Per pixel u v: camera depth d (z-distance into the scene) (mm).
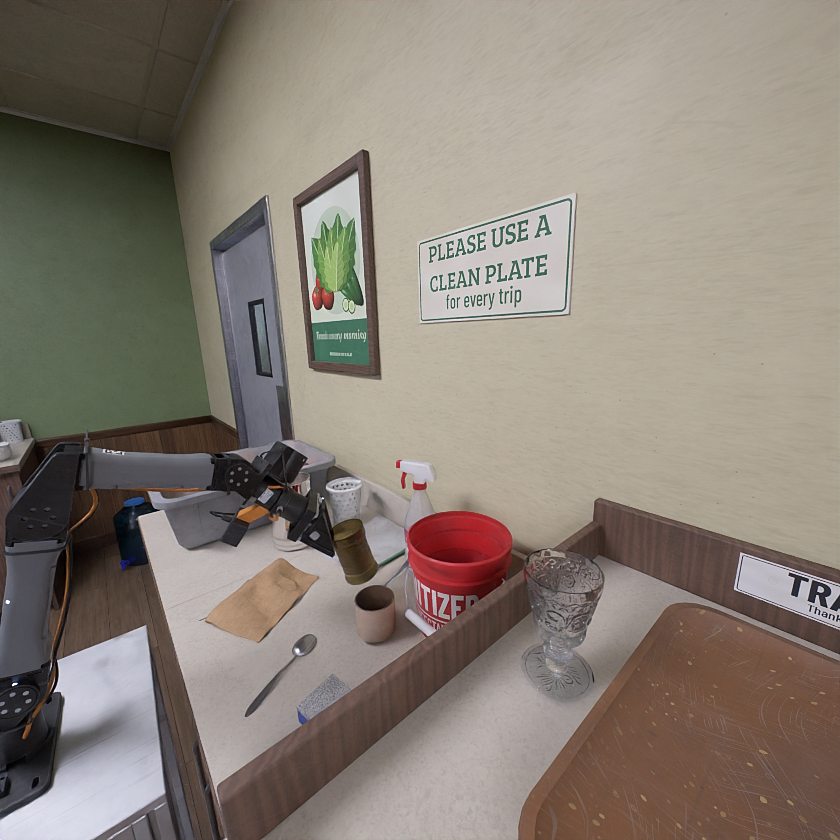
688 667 435
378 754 378
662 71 534
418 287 991
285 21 1261
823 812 303
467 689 444
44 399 2520
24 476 2073
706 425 566
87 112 2286
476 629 474
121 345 2736
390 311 1099
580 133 629
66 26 1663
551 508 797
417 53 861
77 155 2445
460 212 846
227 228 2027
